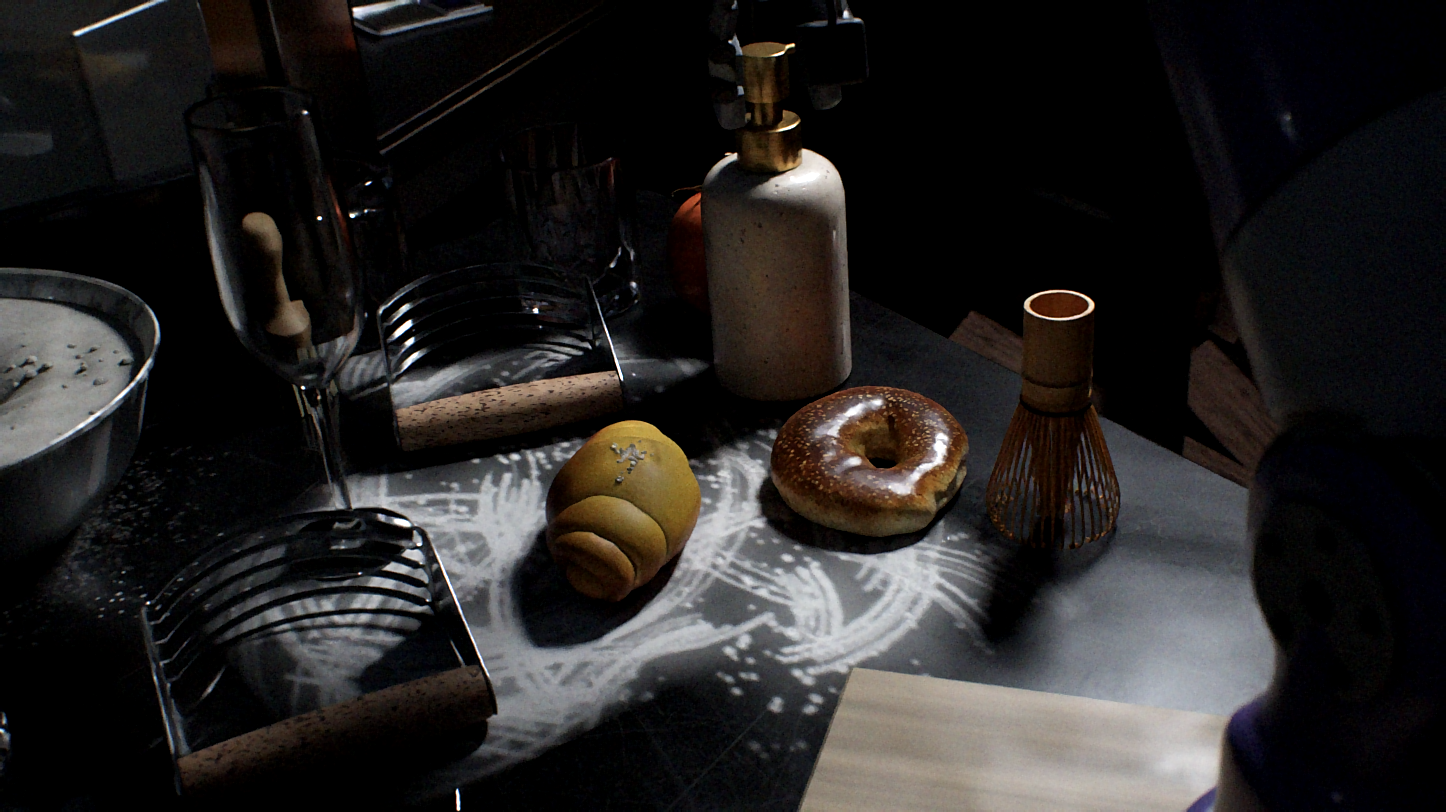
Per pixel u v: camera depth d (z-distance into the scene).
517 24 1.592
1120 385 1.890
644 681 0.686
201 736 0.675
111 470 0.775
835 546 0.762
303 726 0.634
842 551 0.758
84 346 0.832
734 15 0.718
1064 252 2.234
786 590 0.735
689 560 0.760
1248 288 0.348
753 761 0.640
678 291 0.949
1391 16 0.326
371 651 0.715
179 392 0.935
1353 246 0.326
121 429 0.770
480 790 0.636
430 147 1.406
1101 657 0.682
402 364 0.934
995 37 2.360
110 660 0.723
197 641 0.731
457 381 0.926
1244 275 0.348
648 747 0.651
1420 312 0.323
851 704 0.646
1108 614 0.707
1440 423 0.327
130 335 0.834
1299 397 0.344
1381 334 0.327
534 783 0.637
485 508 0.809
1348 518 0.334
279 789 0.632
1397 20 0.325
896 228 2.487
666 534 0.732
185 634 0.705
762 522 0.784
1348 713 0.348
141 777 0.656
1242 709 0.391
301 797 0.639
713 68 0.749
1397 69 0.325
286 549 0.789
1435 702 0.328
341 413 0.902
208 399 0.925
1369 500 0.329
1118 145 2.676
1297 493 0.348
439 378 0.930
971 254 2.249
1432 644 0.323
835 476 0.768
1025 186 1.945
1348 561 0.334
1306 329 0.337
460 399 0.851
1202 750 0.612
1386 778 0.349
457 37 1.566
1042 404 0.726
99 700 0.699
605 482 0.736
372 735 0.638
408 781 0.643
